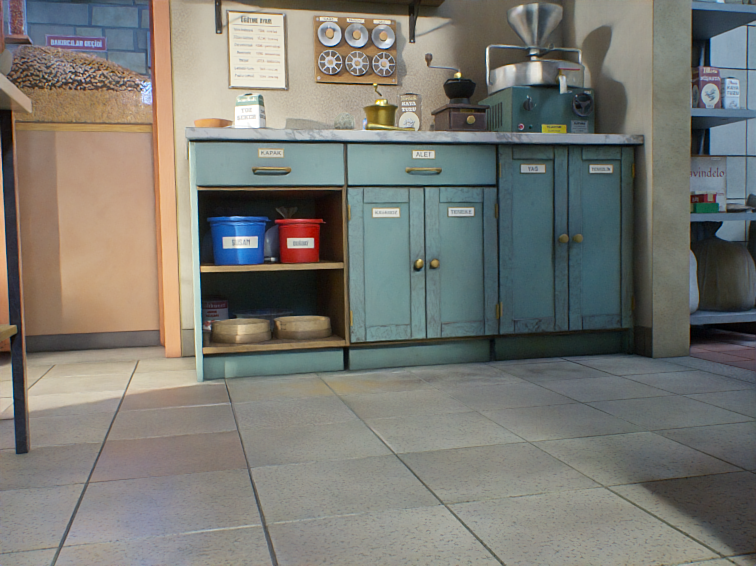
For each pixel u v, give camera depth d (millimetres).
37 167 3047
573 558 1015
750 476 1339
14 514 1221
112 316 3149
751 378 2235
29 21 7818
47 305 3084
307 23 2919
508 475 1371
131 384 2333
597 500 1234
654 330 2626
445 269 2509
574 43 3083
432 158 2472
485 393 2095
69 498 1293
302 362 2462
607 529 1112
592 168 2621
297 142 2361
